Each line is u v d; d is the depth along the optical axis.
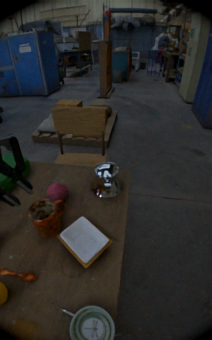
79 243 0.453
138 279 1.036
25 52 3.392
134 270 1.080
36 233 0.499
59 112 1.111
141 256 1.152
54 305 0.355
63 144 2.286
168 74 5.063
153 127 2.675
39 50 3.353
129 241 1.239
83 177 0.690
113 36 10.914
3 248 0.458
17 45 3.296
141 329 0.822
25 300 0.359
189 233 1.276
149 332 0.807
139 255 1.157
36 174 0.706
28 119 2.989
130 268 1.091
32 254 0.448
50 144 2.298
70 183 0.663
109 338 0.293
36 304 0.354
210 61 2.397
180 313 0.872
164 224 1.344
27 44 3.268
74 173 0.709
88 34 5.821
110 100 3.725
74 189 0.638
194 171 1.843
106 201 0.593
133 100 3.724
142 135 2.473
